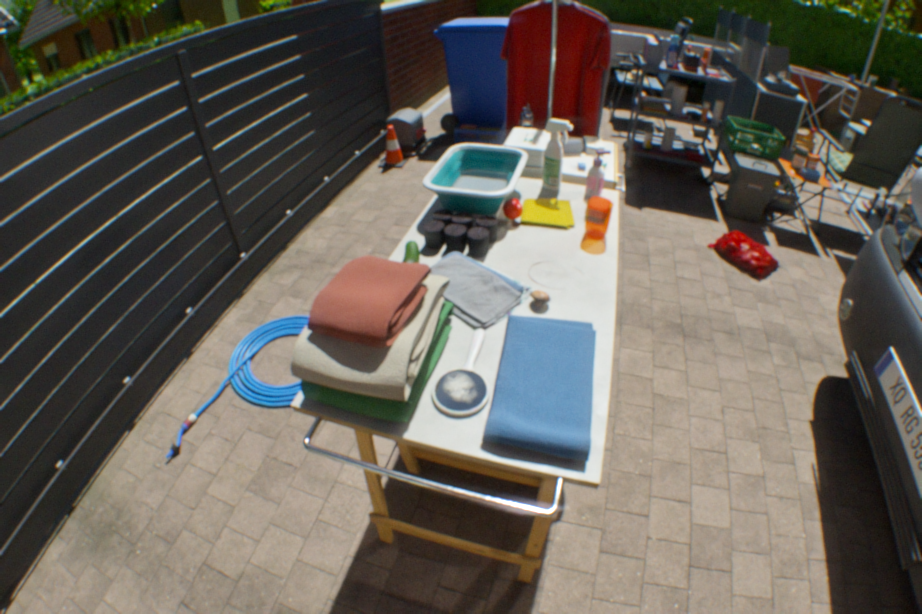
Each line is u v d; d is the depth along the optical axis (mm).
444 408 844
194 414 1772
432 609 1237
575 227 1314
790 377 1807
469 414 839
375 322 763
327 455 795
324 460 1642
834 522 1280
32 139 1093
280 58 2265
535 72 1814
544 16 1631
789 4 4453
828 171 2615
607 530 1395
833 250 2584
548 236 1280
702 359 1927
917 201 1167
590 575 1287
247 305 2336
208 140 1920
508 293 1072
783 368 1850
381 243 2707
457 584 1294
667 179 3308
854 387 1292
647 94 5284
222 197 2115
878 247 1332
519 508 709
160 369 1895
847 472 1417
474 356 938
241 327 2208
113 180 1478
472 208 1321
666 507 1432
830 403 1673
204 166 1957
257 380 1920
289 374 1966
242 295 2404
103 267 1520
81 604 1146
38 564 1226
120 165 1492
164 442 1689
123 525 1396
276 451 1670
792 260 2491
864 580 1096
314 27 2467
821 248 2599
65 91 1151
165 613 1174
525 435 759
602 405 844
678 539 1340
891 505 952
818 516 1310
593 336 949
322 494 1537
